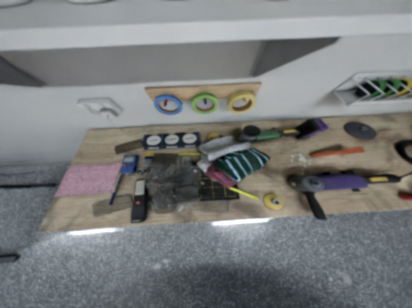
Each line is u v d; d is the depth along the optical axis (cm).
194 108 45.7
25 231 113.8
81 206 46.5
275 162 54.3
